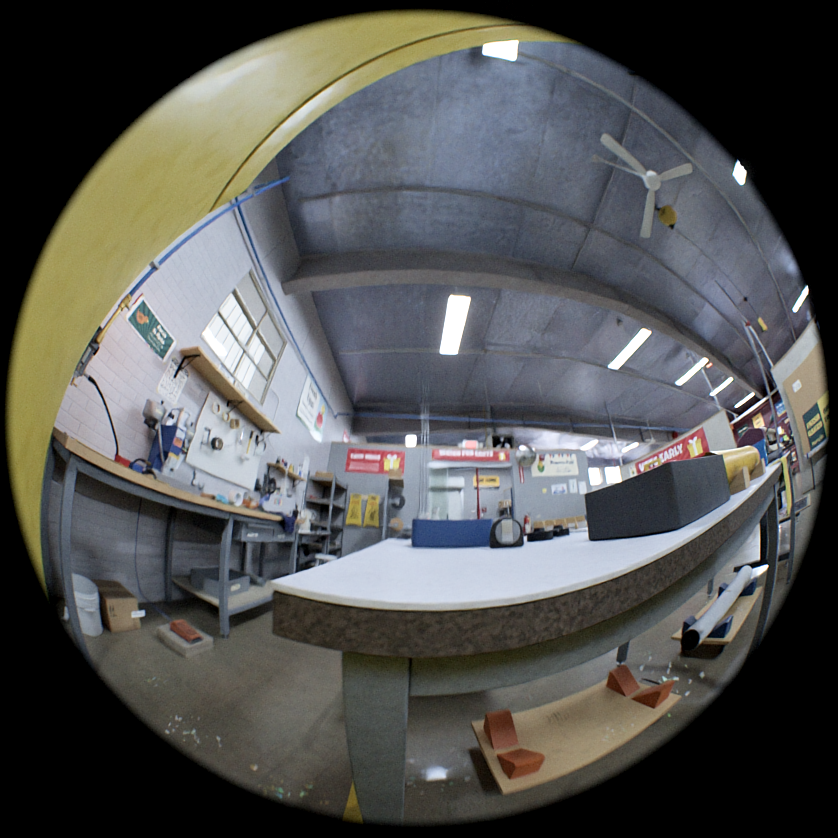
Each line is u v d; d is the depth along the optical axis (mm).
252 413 2066
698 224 1116
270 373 2618
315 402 4032
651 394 5379
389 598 112
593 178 1488
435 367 5297
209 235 1115
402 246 2784
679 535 132
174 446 970
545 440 9205
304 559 3397
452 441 9503
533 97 711
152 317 856
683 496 175
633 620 104
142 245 67
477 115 1105
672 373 4347
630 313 2848
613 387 5507
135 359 787
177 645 402
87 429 447
